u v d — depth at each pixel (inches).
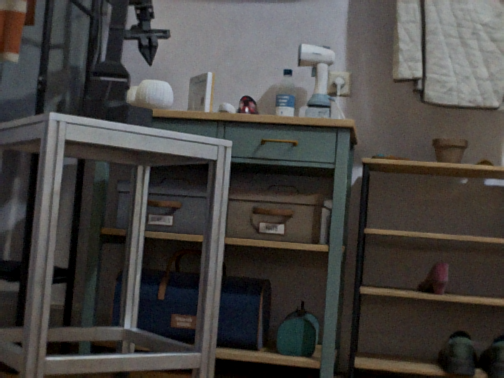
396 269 104.84
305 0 109.00
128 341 88.97
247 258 107.97
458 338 90.76
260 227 93.84
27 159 113.73
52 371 67.23
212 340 76.62
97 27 110.35
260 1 109.96
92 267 94.04
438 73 96.50
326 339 89.32
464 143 98.96
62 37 105.04
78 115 106.99
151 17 97.48
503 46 95.65
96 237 94.20
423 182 105.02
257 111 98.22
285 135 91.58
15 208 113.54
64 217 112.33
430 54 96.80
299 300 106.54
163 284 96.07
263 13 109.79
